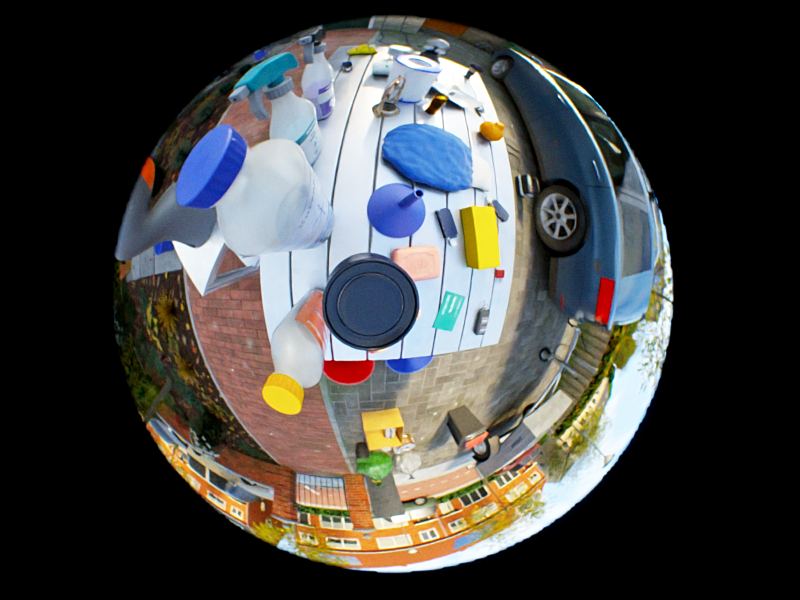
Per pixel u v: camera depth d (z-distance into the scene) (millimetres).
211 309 845
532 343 1641
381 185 300
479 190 339
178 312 710
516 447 1198
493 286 410
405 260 318
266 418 1171
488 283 401
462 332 423
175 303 684
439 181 289
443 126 282
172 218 123
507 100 781
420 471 2156
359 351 373
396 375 1283
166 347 655
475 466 1726
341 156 267
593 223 544
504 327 1418
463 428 1263
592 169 337
